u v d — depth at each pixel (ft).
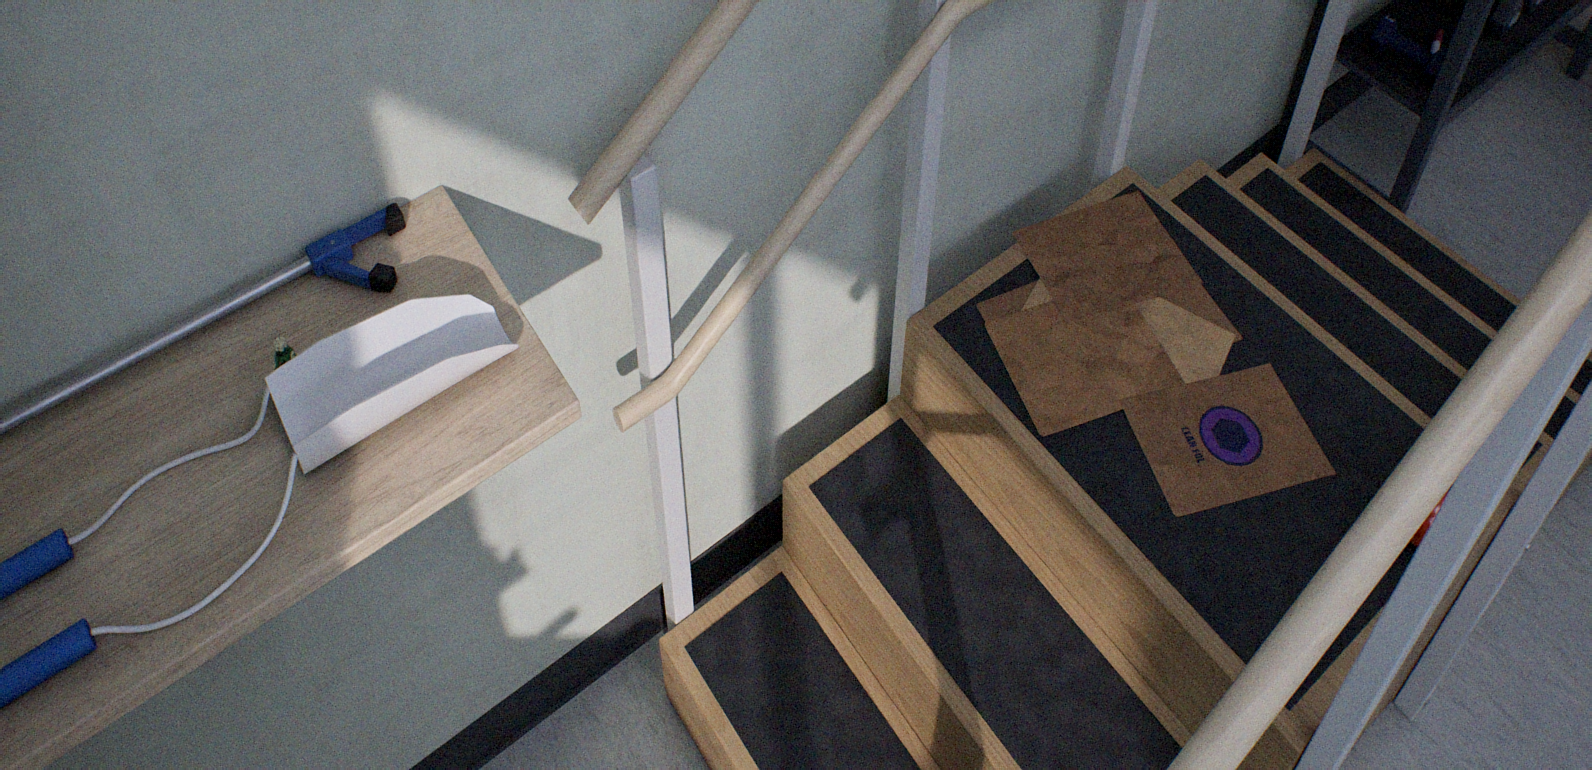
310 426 3.671
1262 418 5.979
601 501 6.078
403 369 3.811
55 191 3.517
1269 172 8.356
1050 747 5.464
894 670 6.031
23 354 3.700
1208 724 2.930
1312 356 6.239
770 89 5.358
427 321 3.849
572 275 5.131
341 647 5.348
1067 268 6.645
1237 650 5.182
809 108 5.598
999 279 6.613
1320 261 7.249
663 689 6.805
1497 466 3.652
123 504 3.536
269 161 3.930
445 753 6.274
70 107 3.426
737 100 5.254
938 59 5.474
